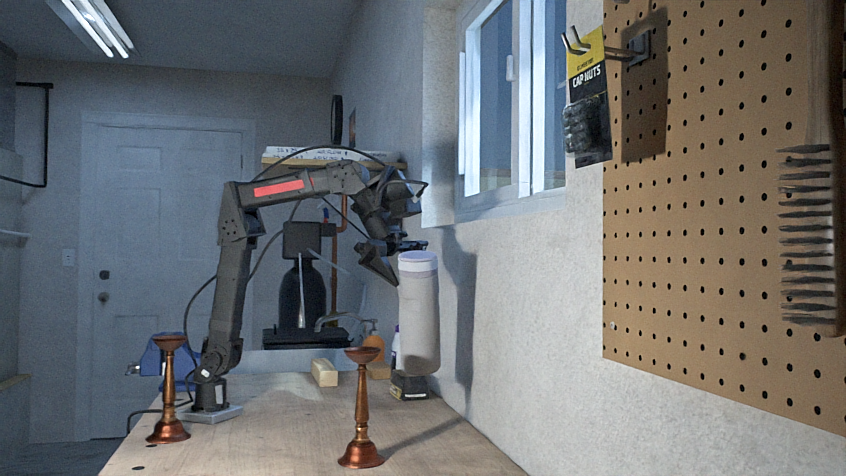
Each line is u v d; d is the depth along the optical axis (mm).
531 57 1384
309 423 1309
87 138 4315
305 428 1273
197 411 1326
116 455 1097
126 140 4379
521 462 1068
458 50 1799
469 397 1349
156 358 1616
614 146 745
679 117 627
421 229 1799
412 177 1923
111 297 4338
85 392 4282
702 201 592
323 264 4657
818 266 428
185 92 4470
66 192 4290
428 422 1325
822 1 437
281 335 2746
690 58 612
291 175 1313
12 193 4045
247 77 4565
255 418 1344
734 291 550
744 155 540
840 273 424
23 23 3600
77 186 4306
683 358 616
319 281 3160
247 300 4523
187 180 4462
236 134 4540
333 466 1052
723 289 563
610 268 750
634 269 701
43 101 4270
